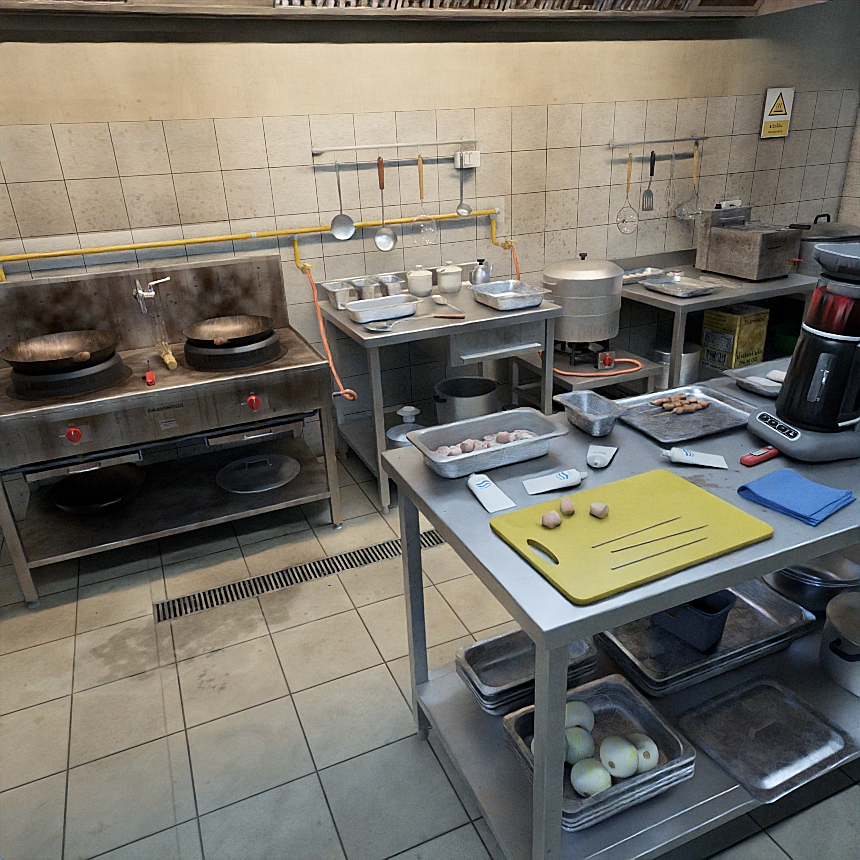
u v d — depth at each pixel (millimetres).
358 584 2578
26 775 1874
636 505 1311
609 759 1420
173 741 1951
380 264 3386
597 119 3574
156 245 2934
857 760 1797
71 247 2850
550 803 1208
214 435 2688
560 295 3321
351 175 3186
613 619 1067
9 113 2623
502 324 2905
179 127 2852
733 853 1587
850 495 1311
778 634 1795
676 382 3441
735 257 3634
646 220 3907
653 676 1677
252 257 3046
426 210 3383
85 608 2528
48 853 1667
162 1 2593
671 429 1648
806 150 4182
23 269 2811
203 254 3054
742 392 1846
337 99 3051
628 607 1071
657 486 1374
